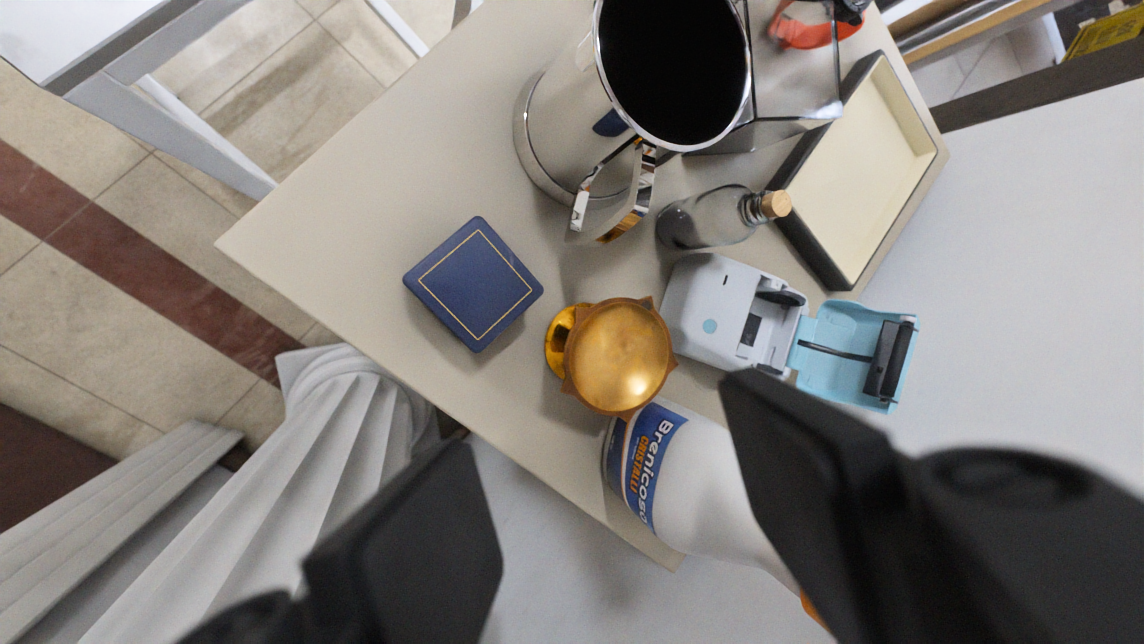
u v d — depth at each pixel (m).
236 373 0.875
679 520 0.222
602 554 0.441
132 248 0.799
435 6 0.968
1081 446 0.239
